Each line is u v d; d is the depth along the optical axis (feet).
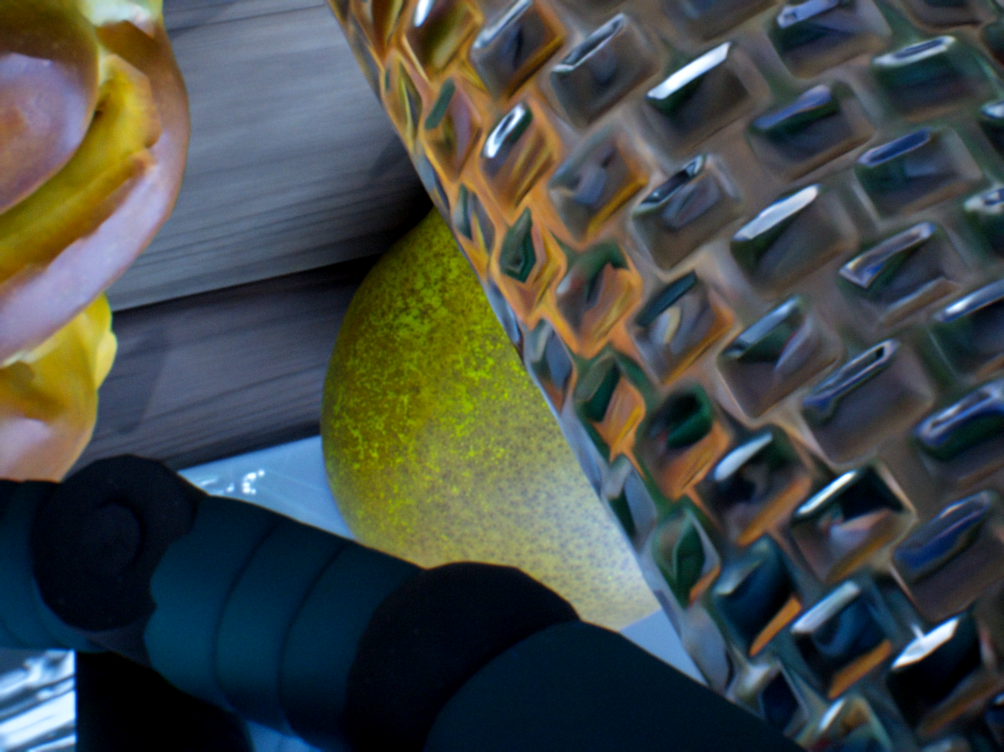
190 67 1.338
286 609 0.780
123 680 0.863
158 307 1.551
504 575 0.774
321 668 0.770
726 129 0.963
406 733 0.749
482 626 0.754
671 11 0.983
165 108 1.112
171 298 1.557
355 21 1.086
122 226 1.127
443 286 1.470
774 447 0.936
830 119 0.961
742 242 0.952
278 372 1.677
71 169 1.131
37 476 1.240
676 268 0.960
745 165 0.957
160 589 0.798
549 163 0.998
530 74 1.004
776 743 0.720
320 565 0.787
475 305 1.457
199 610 0.791
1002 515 0.897
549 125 0.996
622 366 0.978
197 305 1.565
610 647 0.749
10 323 1.117
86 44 1.055
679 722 0.717
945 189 0.949
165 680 0.858
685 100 0.975
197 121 1.384
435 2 1.039
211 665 0.792
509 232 1.017
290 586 0.784
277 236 1.529
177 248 1.484
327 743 0.779
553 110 0.995
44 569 0.817
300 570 0.786
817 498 0.923
